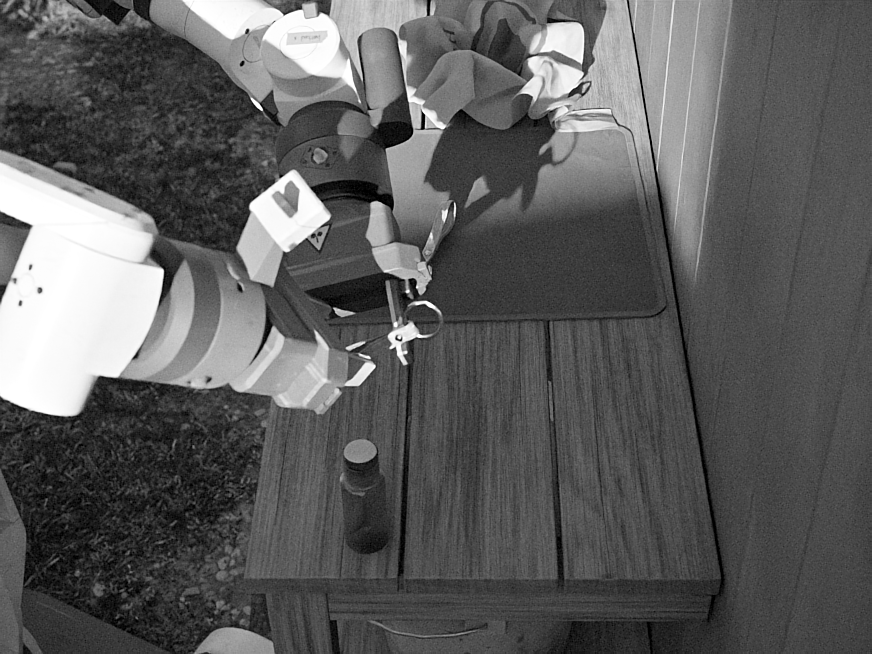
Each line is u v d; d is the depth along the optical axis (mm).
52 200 780
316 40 1127
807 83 823
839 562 750
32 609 1953
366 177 1102
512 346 1302
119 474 2357
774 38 915
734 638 1062
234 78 1230
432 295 1355
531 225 1434
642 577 1100
